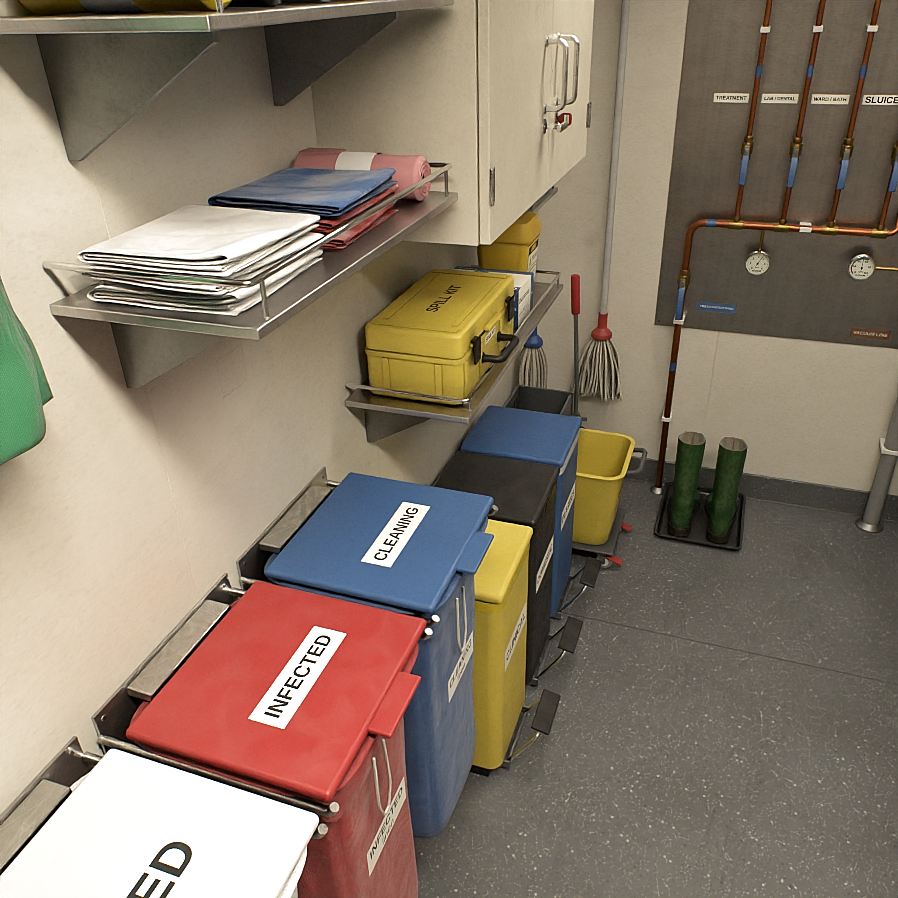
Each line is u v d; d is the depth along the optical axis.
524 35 1.273
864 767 1.891
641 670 2.174
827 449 2.689
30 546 0.850
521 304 1.793
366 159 1.145
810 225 2.341
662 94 2.338
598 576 2.518
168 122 0.952
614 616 2.359
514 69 1.250
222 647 1.078
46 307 0.823
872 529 2.673
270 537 1.293
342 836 1.008
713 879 1.668
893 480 2.664
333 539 1.281
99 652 0.976
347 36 1.069
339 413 1.502
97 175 0.861
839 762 1.904
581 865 1.702
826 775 1.875
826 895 1.632
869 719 2.011
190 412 1.075
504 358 1.538
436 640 1.264
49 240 0.814
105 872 0.807
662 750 1.948
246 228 0.868
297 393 1.341
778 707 2.052
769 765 1.903
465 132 1.191
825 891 1.639
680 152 2.394
